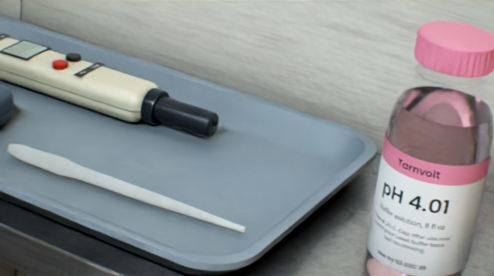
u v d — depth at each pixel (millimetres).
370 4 728
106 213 651
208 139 747
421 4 711
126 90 747
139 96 745
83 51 822
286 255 637
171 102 745
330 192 664
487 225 689
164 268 613
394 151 588
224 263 585
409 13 717
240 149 739
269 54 776
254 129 762
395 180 591
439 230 591
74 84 759
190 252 624
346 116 763
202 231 645
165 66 822
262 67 782
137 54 830
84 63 777
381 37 732
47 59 777
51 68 768
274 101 787
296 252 641
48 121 747
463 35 576
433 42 563
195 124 735
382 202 603
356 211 689
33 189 666
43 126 740
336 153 739
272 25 768
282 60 773
